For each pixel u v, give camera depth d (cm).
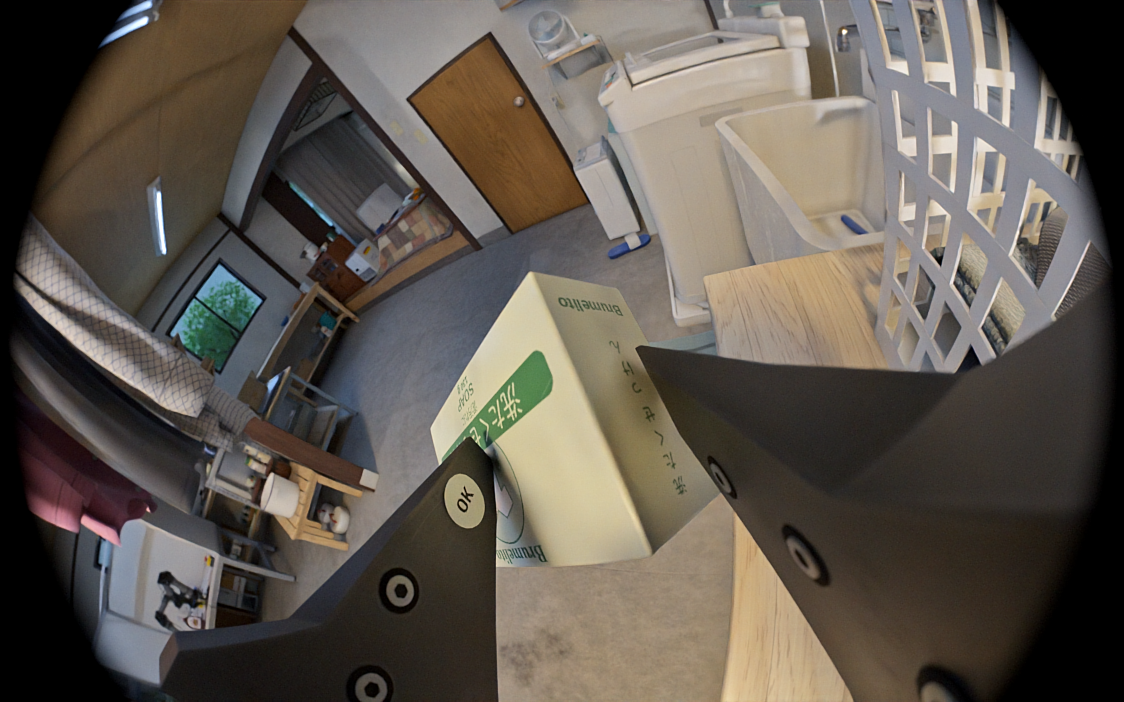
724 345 19.9
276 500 120.1
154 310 150.1
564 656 73.4
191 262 191.8
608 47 124.9
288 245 318.1
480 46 127.3
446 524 5.6
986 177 12.9
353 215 406.2
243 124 139.4
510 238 252.7
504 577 99.4
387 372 236.3
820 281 18.1
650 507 5.0
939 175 22.7
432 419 171.1
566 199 220.2
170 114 51.6
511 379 7.2
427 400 183.9
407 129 175.3
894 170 6.9
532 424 6.6
